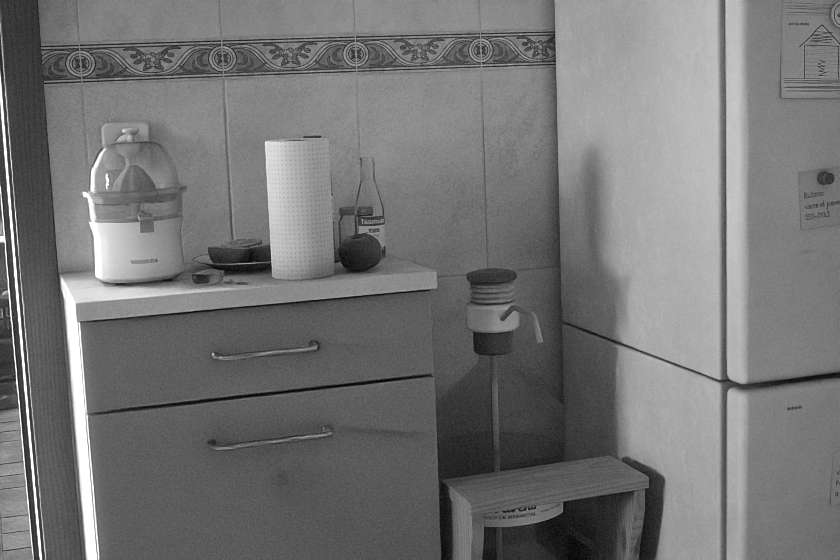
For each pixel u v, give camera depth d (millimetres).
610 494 2328
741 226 1970
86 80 2270
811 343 2034
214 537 2095
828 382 2059
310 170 2083
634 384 2336
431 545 2224
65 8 2243
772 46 1941
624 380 2372
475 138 2525
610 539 2343
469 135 2520
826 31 1969
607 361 2431
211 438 2072
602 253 2413
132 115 2305
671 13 2104
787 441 2043
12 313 2449
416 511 2207
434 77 2481
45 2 2231
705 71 2022
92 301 1969
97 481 2021
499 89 2528
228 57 2347
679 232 2141
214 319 2049
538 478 2250
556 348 2642
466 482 2244
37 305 2279
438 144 2501
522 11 2523
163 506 2061
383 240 2313
